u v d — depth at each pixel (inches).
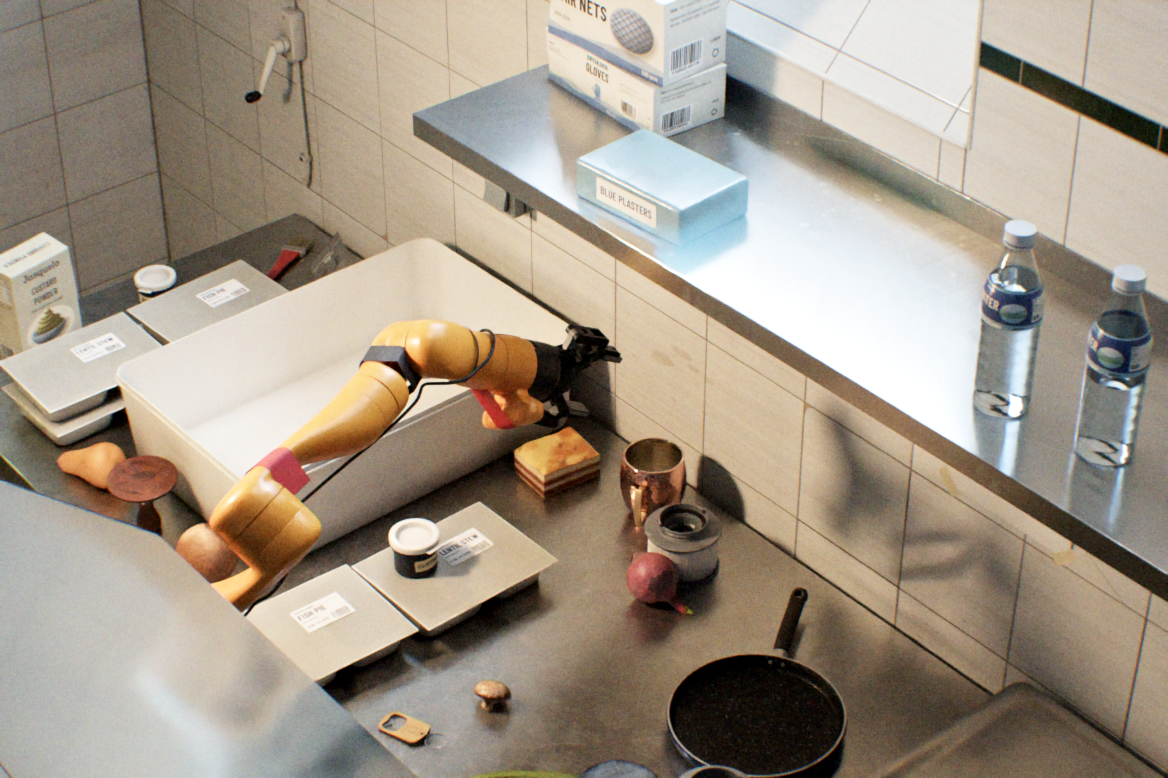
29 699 32.42
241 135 160.69
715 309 99.63
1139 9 90.75
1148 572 83.45
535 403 107.99
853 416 116.37
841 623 119.31
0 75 161.01
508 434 131.41
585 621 119.82
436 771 110.45
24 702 32.17
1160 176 93.29
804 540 123.91
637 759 110.96
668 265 101.49
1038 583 109.33
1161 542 84.24
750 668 115.77
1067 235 99.07
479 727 113.07
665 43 108.43
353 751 39.79
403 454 125.98
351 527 126.12
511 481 130.27
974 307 98.26
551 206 107.11
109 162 170.85
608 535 125.95
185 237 174.98
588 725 113.08
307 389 138.20
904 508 115.73
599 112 114.00
